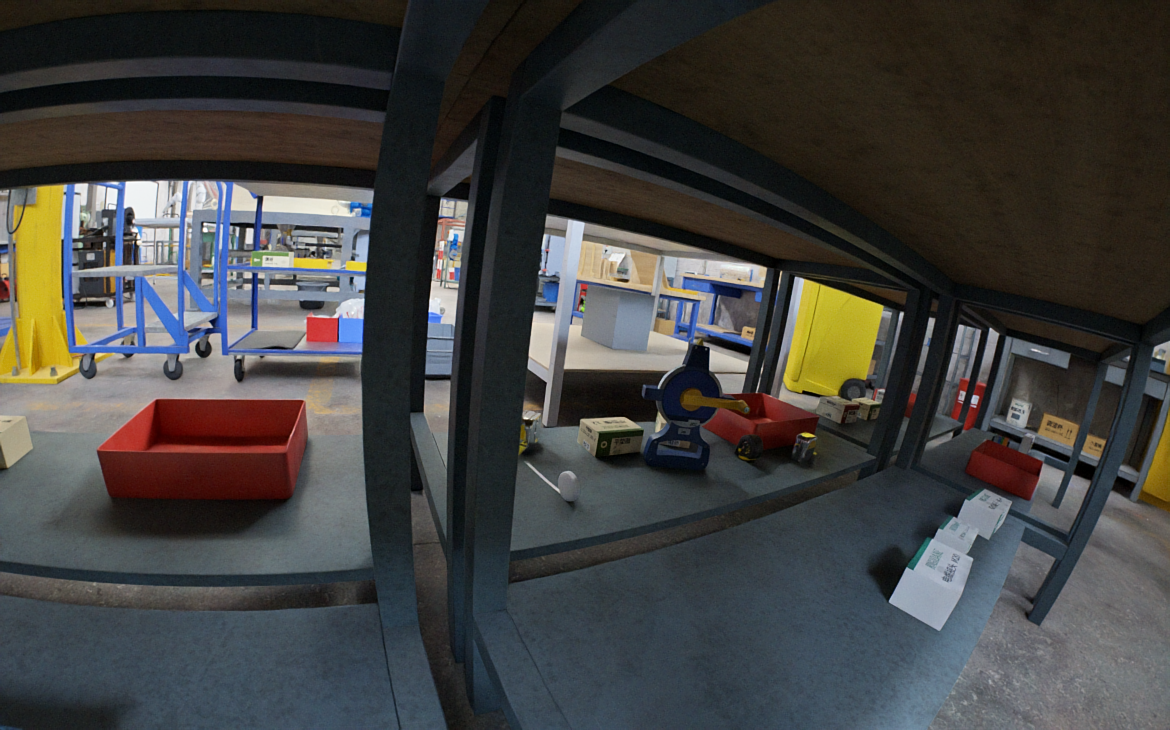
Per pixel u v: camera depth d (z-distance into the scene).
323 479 0.608
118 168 0.496
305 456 0.663
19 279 0.867
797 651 0.395
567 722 0.301
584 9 0.199
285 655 0.294
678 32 0.173
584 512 0.661
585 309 2.391
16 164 0.322
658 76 0.295
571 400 1.987
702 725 0.304
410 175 0.277
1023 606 0.666
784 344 2.129
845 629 0.426
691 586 0.508
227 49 0.183
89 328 1.773
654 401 2.170
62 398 0.904
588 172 0.673
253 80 0.261
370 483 0.325
